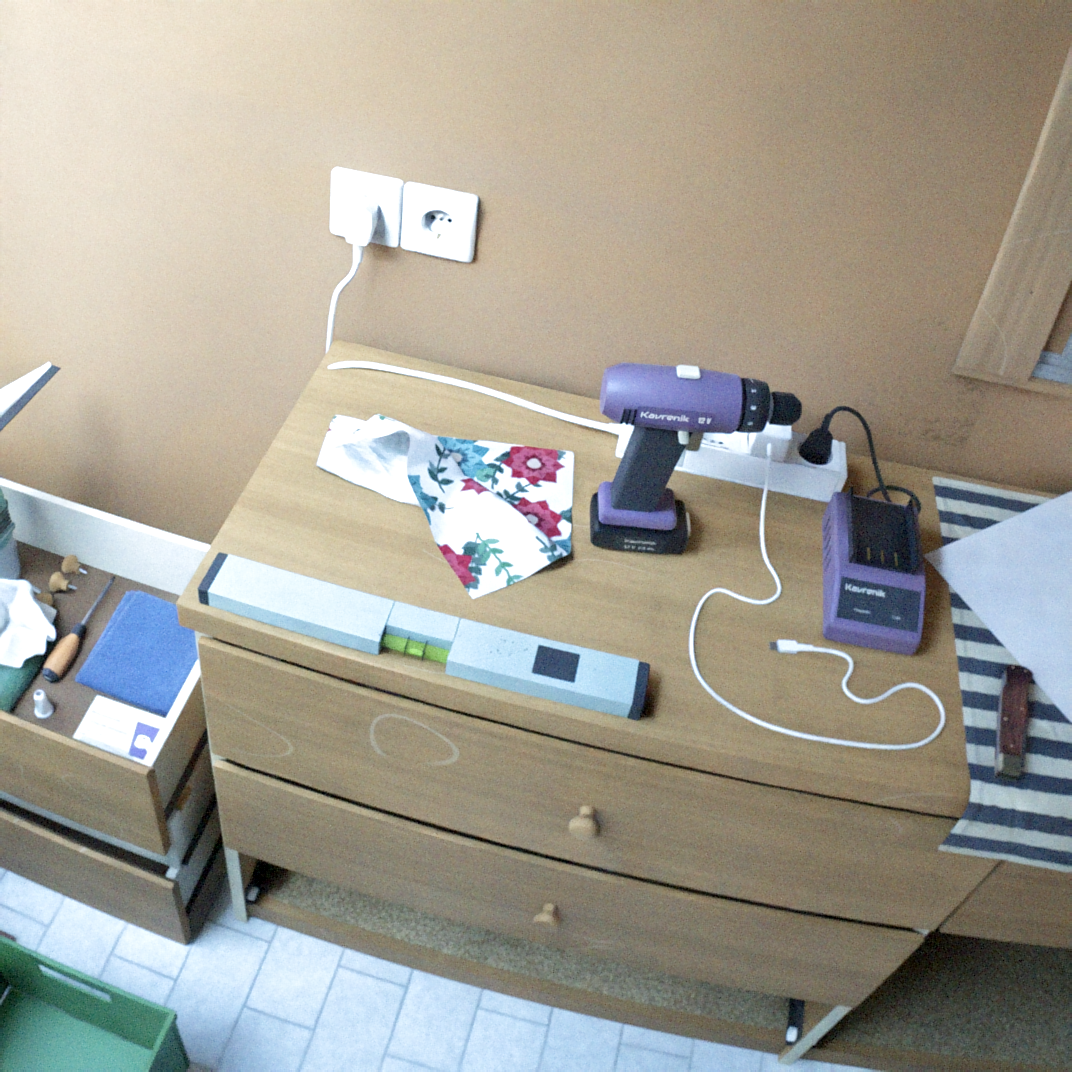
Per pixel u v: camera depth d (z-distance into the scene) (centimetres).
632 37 101.1
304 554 97.0
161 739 112.2
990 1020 113.6
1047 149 92.2
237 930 129.8
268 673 92.5
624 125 105.8
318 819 104.5
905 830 80.1
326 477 106.0
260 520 100.2
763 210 105.6
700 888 92.3
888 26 93.0
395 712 89.9
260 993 122.2
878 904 86.8
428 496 102.2
